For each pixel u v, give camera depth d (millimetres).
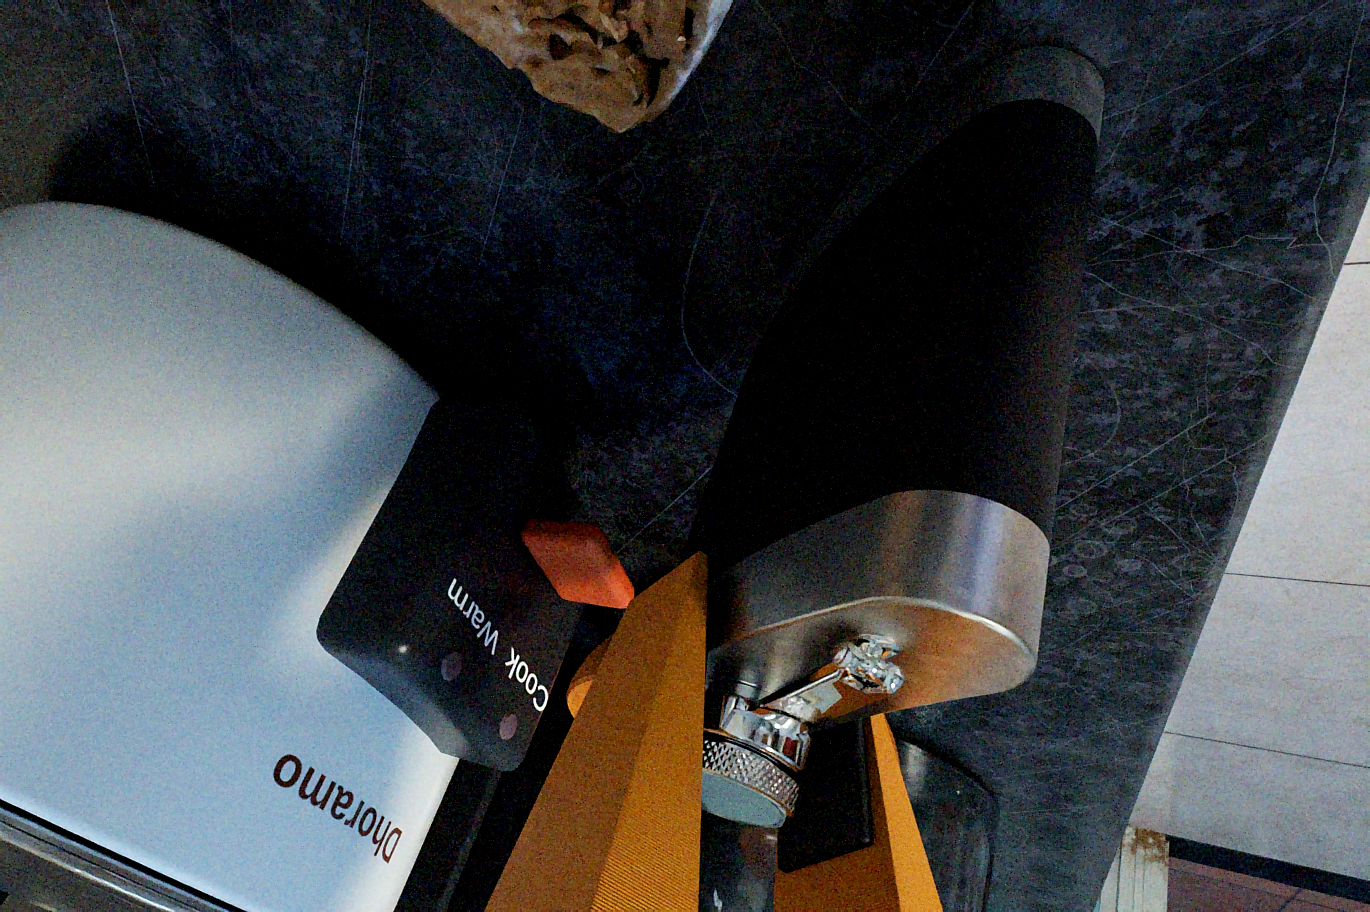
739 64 156
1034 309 107
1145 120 137
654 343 224
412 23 175
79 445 194
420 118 194
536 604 240
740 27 150
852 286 139
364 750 219
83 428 195
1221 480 189
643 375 236
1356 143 129
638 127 174
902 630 95
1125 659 255
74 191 272
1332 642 1365
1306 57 123
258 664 197
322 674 208
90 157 254
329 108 202
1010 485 95
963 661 95
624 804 90
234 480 203
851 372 123
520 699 238
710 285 201
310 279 260
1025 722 309
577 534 217
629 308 217
